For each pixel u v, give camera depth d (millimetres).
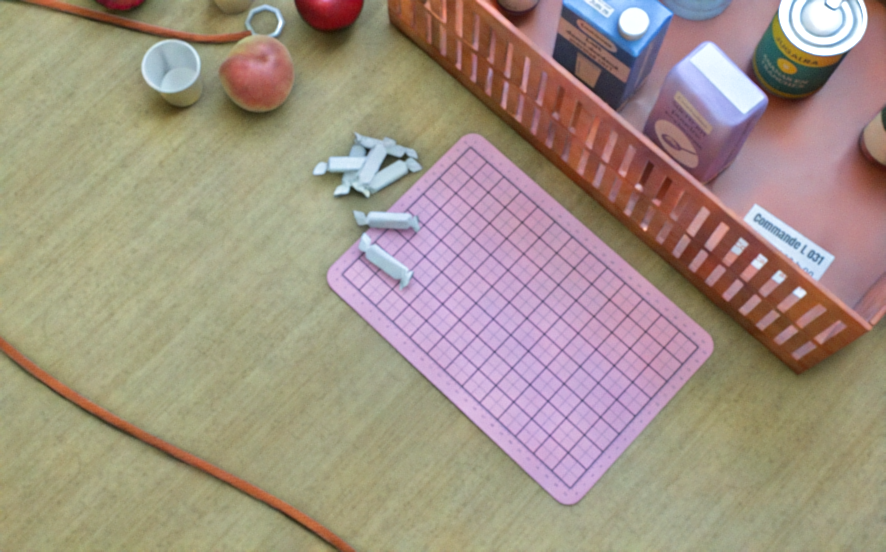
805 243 1306
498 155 1339
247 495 1236
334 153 1342
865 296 1261
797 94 1341
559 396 1263
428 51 1363
